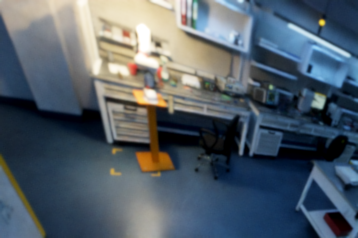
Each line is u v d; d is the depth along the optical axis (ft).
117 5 9.212
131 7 9.420
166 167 10.539
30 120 9.587
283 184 13.405
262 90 12.757
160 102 8.907
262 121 12.946
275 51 12.381
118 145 10.497
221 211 9.803
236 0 10.923
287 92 14.320
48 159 8.443
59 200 7.398
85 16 8.172
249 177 12.603
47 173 7.982
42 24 8.319
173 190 9.665
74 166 8.652
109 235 7.151
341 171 9.556
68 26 9.124
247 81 13.556
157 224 8.111
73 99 10.090
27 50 8.569
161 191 9.365
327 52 13.485
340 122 16.098
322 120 16.013
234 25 11.438
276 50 12.370
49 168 8.167
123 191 8.638
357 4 13.103
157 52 10.756
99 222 7.349
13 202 4.925
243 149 14.801
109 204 7.986
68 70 9.415
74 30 9.265
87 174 8.600
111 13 9.284
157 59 10.814
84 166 8.833
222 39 11.364
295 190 13.407
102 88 8.826
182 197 9.557
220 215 9.603
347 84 16.857
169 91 9.859
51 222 6.783
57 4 8.641
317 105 15.967
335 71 15.745
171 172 10.476
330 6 12.534
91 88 10.698
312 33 11.817
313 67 14.824
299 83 15.076
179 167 10.965
